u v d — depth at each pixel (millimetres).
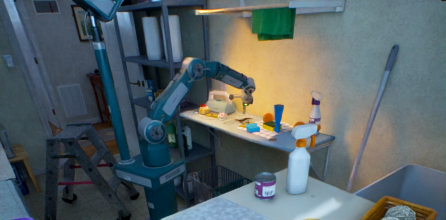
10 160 2912
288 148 1533
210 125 1941
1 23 2849
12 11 4456
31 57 4659
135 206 2866
